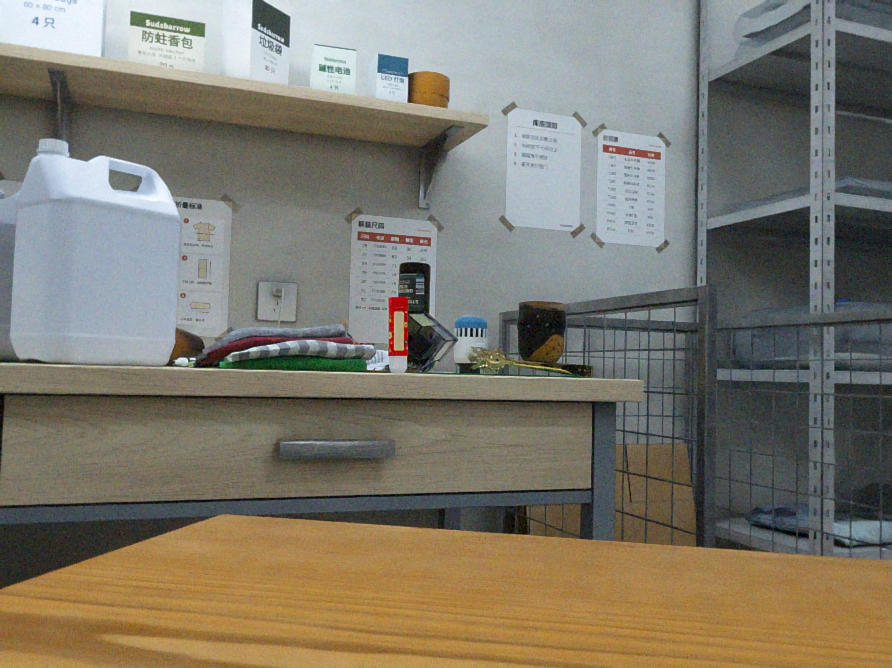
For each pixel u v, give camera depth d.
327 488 1.150
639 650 0.365
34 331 1.045
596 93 2.172
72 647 0.350
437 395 1.180
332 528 0.622
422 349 1.389
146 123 1.766
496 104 2.065
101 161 1.122
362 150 1.936
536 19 2.115
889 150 2.542
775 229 2.324
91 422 1.045
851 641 0.385
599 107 2.173
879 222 2.173
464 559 0.532
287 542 0.569
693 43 2.290
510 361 1.359
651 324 2.120
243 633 0.374
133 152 1.754
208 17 1.820
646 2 2.239
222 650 0.351
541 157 2.105
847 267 2.462
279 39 1.760
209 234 1.803
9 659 0.334
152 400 1.072
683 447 2.115
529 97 2.100
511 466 1.253
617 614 0.419
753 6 2.371
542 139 2.108
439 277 1.993
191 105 1.707
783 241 2.378
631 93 2.211
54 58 1.485
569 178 2.132
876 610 0.438
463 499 1.225
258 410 1.120
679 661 0.352
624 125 2.199
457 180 2.020
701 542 1.268
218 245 1.809
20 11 1.525
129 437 1.061
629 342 2.179
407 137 1.899
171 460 1.078
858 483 2.446
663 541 2.028
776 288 2.363
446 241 2.003
